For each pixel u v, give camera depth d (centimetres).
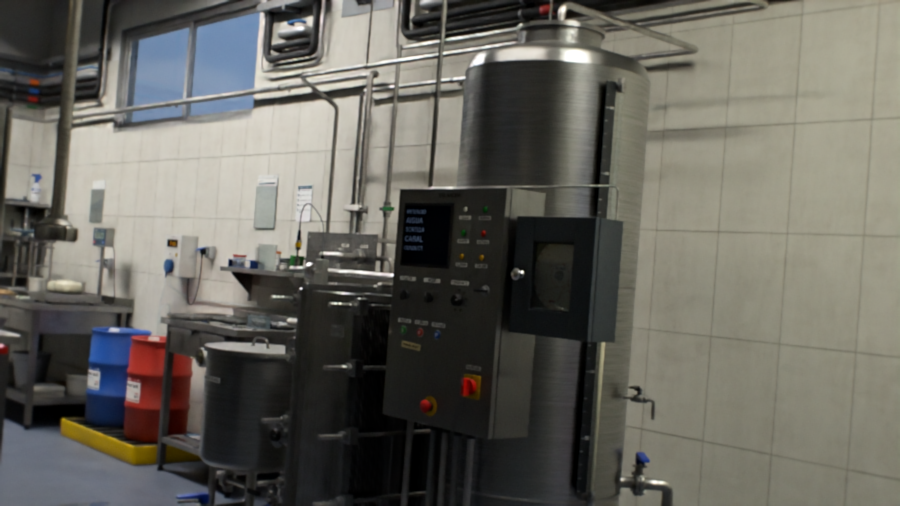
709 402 401.3
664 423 415.8
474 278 309.4
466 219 313.5
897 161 353.6
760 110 393.7
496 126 331.7
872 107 361.3
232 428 407.1
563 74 324.7
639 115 337.9
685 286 413.0
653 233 426.1
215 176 688.0
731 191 400.6
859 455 356.2
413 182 539.5
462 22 509.3
